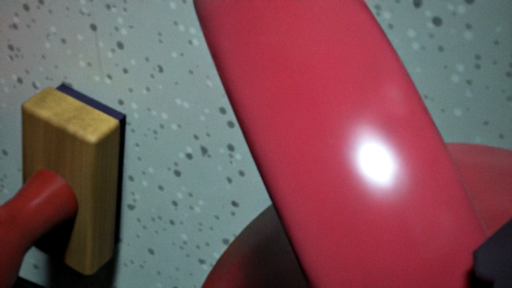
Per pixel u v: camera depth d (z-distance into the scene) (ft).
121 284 1.247
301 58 0.309
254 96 0.309
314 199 0.290
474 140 0.905
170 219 1.150
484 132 0.896
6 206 1.079
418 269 0.285
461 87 0.887
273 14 0.325
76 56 1.105
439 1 0.859
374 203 0.287
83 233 1.138
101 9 1.056
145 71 1.065
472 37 0.859
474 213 0.291
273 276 0.488
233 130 1.041
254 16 0.329
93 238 1.142
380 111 0.295
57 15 1.091
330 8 0.321
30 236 1.075
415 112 0.296
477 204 0.470
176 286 1.198
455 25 0.862
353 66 0.303
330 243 0.288
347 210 0.287
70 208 1.113
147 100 1.083
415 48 0.892
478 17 0.848
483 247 0.275
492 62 0.861
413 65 0.901
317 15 0.319
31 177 1.120
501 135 0.889
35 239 1.085
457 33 0.865
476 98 0.884
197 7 0.368
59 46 1.112
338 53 0.307
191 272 1.173
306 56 0.308
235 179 1.071
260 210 1.074
